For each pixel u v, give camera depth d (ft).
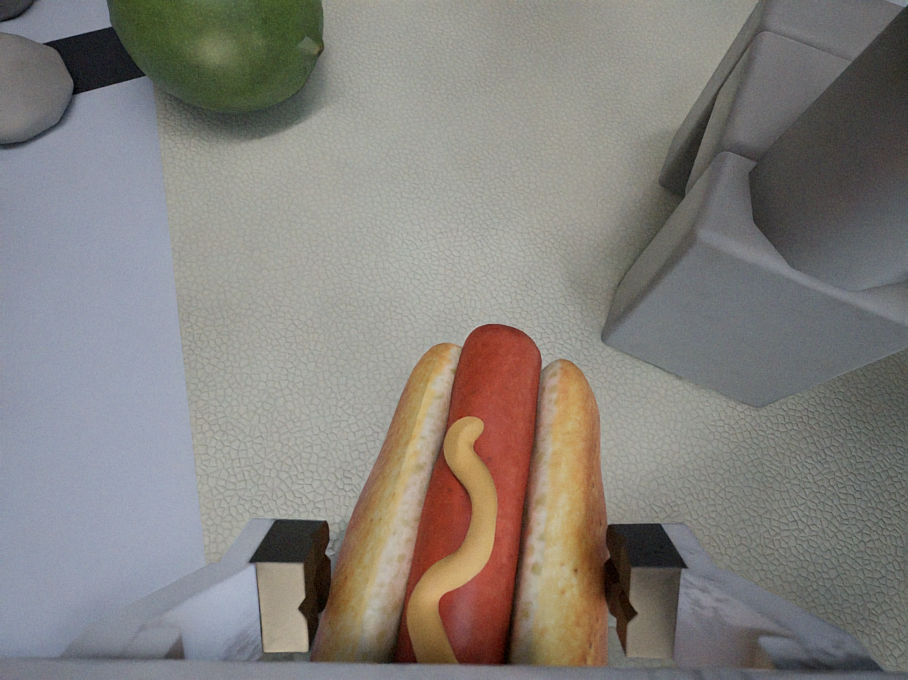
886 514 0.613
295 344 0.633
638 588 0.317
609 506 0.596
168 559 0.560
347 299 0.655
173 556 0.561
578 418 0.388
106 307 0.643
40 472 0.579
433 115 0.753
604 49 0.813
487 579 0.330
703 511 0.601
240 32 0.581
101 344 0.628
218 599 0.297
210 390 0.609
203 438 0.591
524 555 0.347
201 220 0.677
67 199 0.686
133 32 0.589
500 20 0.818
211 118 0.727
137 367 0.622
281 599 0.323
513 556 0.346
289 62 0.633
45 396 0.605
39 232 0.669
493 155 0.737
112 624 0.262
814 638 0.255
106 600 0.544
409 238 0.688
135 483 0.582
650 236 0.712
